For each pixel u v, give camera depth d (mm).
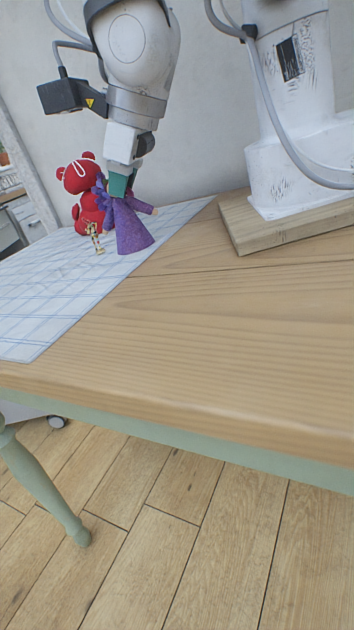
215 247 411
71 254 629
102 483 1090
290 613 676
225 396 193
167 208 708
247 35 318
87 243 667
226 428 189
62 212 956
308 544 766
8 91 810
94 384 245
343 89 513
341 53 491
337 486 233
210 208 589
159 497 983
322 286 259
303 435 161
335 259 288
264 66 336
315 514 813
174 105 644
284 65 325
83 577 862
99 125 745
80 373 264
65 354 299
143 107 391
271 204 391
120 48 323
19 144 868
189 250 432
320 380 180
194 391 204
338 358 190
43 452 1301
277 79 334
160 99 399
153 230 583
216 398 194
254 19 323
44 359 304
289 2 302
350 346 194
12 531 1045
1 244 1266
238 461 276
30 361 308
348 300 233
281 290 273
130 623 747
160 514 939
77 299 409
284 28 310
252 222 391
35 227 2285
